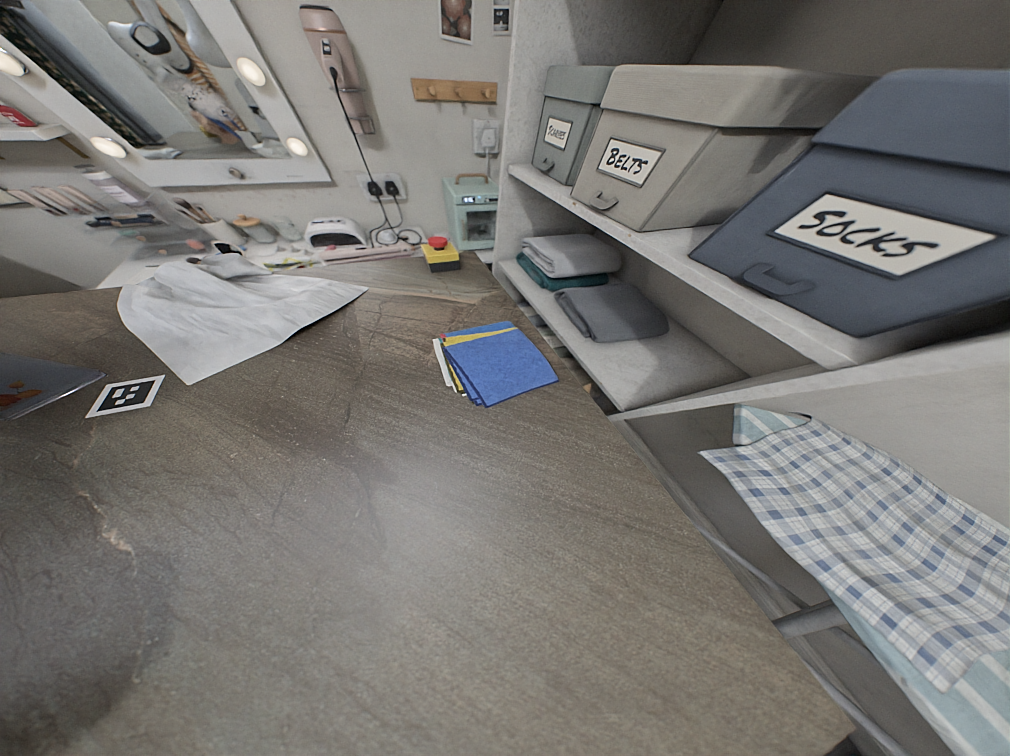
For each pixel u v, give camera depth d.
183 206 0.707
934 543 0.271
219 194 0.740
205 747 0.151
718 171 0.260
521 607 0.196
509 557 0.216
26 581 0.194
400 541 0.220
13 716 0.155
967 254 0.147
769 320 0.222
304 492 0.242
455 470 0.261
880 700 0.540
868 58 0.300
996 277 0.142
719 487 0.726
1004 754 0.185
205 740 0.152
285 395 0.311
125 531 0.217
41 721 0.154
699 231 0.337
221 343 0.360
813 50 0.332
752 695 0.172
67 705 0.158
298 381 0.325
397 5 0.509
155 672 0.168
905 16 0.273
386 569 0.207
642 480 0.262
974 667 0.213
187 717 0.157
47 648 0.173
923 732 0.490
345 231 0.790
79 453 0.257
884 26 0.285
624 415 0.462
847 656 0.569
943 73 0.130
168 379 0.319
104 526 0.218
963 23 0.250
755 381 0.332
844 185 0.172
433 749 0.153
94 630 0.179
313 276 0.485
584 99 0.342
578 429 0.297
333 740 0.154
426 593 0.199
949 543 0.271
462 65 0.613
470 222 0.937
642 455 0.994
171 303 0.354
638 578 0.210
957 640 0.222
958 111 0.130
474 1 0.526
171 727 0.155
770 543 0.643
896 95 0.142
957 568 0.257
